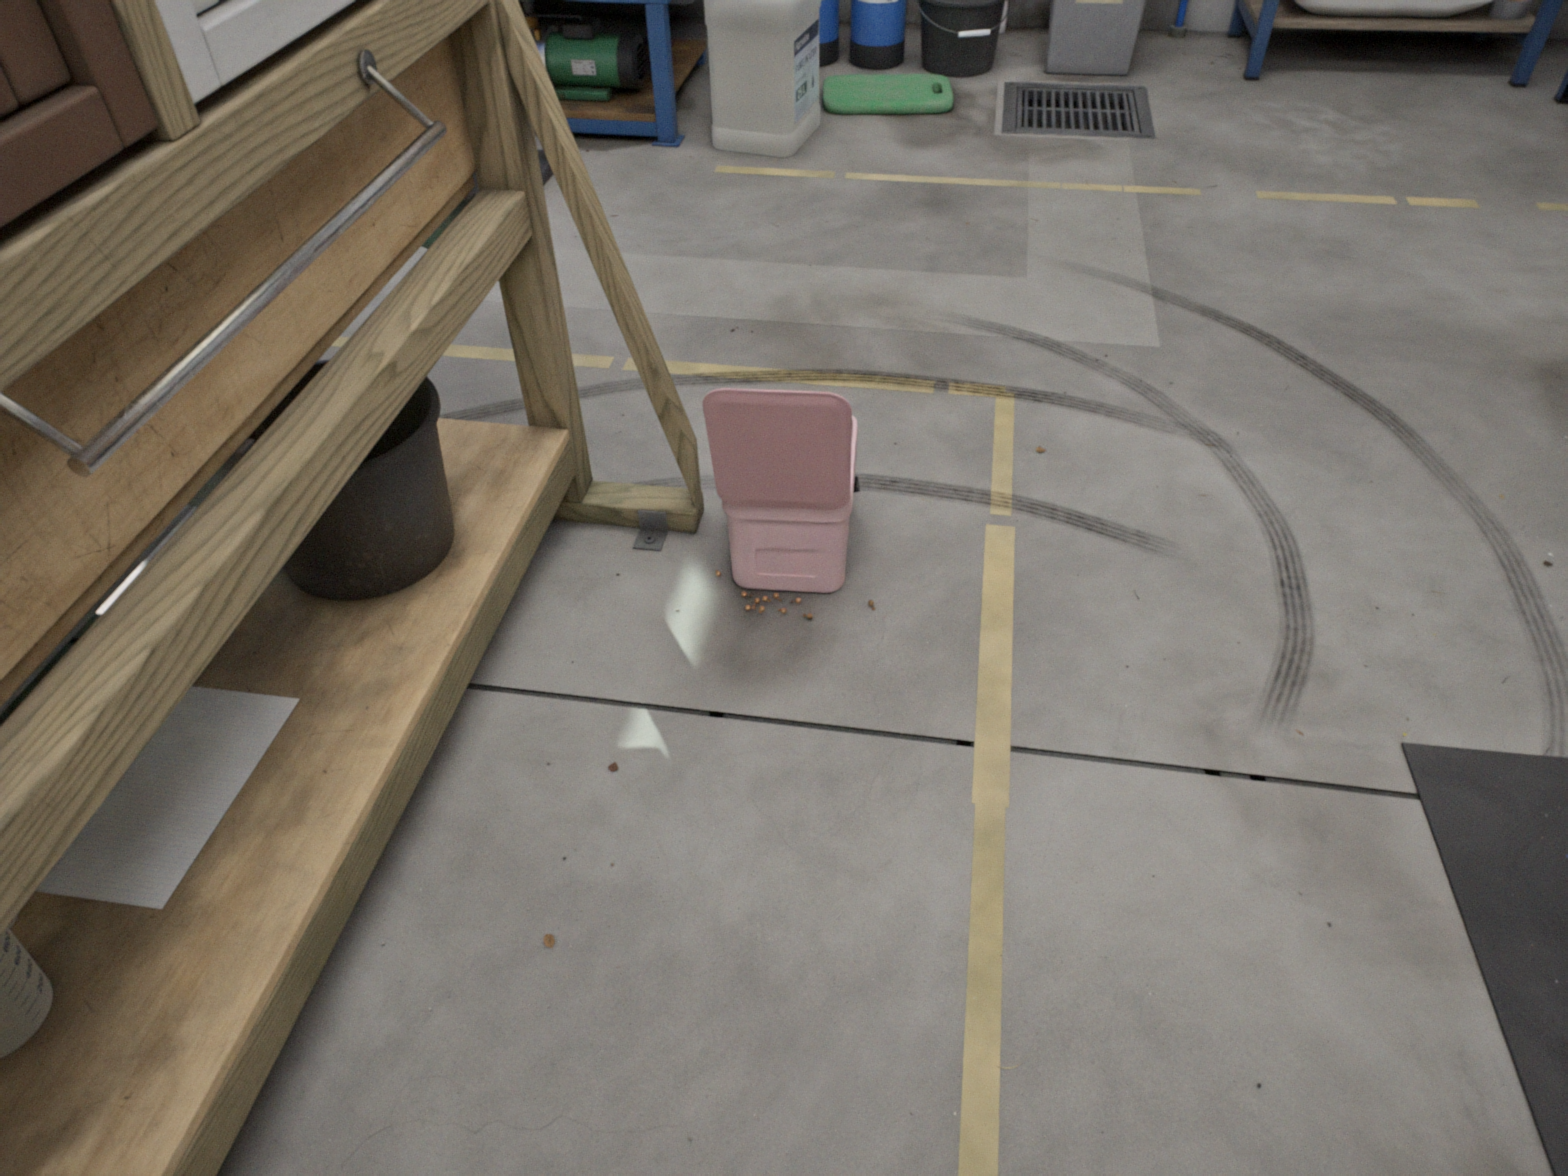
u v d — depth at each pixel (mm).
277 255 1105
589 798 1504
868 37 3604
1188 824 1457
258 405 1110
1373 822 1456
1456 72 3532
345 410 1138
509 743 1577
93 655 882
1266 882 1392
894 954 1327
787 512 1676
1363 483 1988
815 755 1552
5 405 700
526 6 3161
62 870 1199
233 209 1033
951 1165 1153
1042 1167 1150
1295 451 2063
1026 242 2719
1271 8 3381
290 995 1146
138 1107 1013
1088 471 2029
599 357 2352
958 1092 1207
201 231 899
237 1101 1073
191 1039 1059
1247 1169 1146
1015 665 1673
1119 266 2617
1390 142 3131
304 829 1233
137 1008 1083
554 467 1762
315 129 1038
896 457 2070
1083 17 3469
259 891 1176
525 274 1625
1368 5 3396
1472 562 1827
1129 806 1480
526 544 1671
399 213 1332
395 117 1302
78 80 788
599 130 3230
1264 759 1534
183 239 879
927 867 1415
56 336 766
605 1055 1243
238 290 1051
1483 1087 1205
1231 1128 1176
